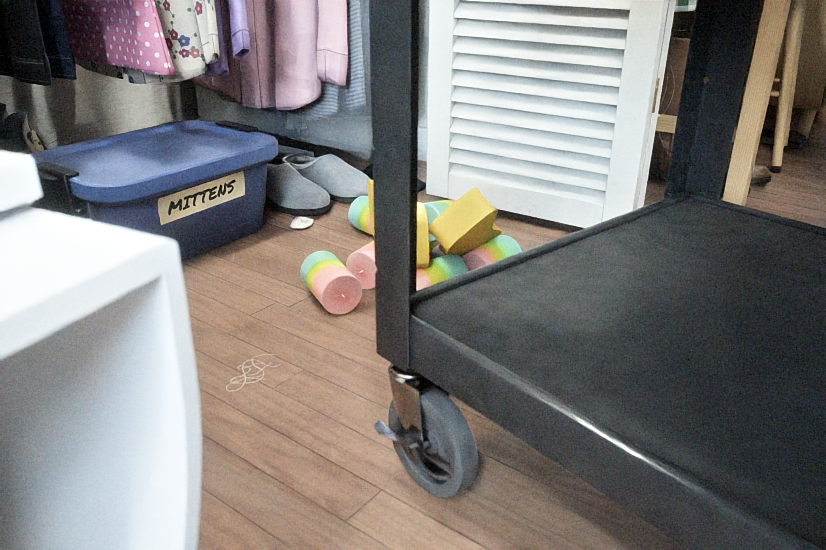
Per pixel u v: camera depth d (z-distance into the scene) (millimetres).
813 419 540
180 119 1857
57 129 1606
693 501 465
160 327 333
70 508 404
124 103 1719
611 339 648
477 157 1464
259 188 1351
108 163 1203
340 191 1547
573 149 1333
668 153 1648
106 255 299
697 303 713
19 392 406
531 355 622
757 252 831
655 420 538
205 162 1203
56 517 411
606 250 834
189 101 1864
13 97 1513
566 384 581
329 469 773
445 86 1432
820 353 627
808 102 2036
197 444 364
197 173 1194
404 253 632
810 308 704
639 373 597
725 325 672
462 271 1115
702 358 619
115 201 1097
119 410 371
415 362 673
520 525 701
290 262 1267
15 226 329
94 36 1266
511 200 1442
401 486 750
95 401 378
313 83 1481
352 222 1385
